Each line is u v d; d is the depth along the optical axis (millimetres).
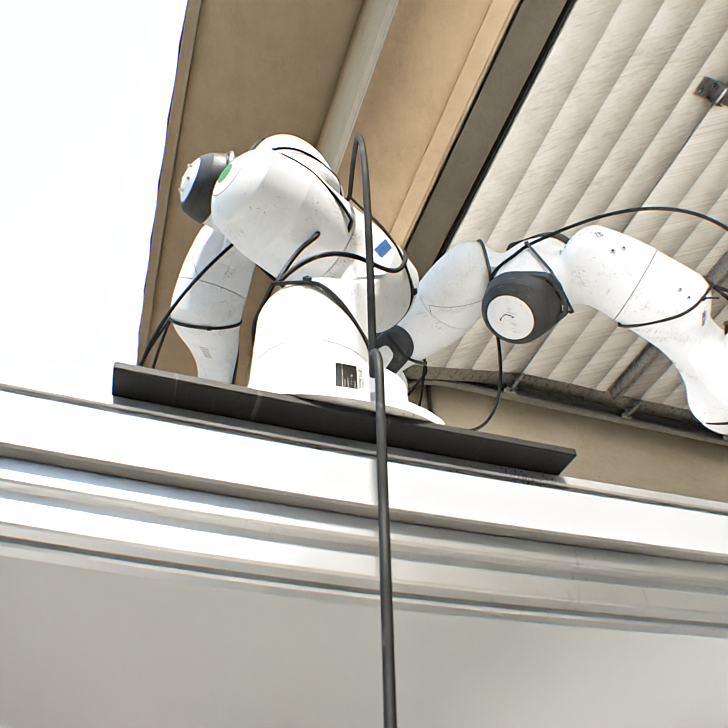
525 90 1651
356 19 2054
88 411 369
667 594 426
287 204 660
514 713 717
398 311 753
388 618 275
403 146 1678
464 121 1927
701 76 1695
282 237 670
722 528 466
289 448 397
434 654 570
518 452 446
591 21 1527
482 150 2400
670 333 884
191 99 2233
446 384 2527
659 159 1887
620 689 668
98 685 629
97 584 462
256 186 648
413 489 406
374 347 419
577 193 1930
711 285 880
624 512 447
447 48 1496
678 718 767
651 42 1595
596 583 415
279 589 380
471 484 422
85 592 472
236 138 2346
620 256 889
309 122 2309
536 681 635
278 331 591
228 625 516
